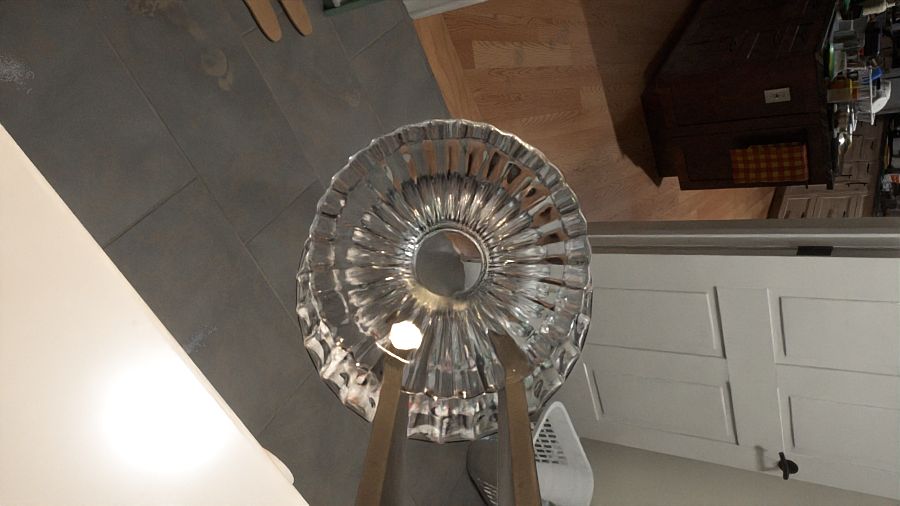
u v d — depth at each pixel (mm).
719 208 5046
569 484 2659
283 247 1703
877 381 1964
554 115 2876
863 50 3610
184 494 422
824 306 1939
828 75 3131
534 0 2717
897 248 1804
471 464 2364
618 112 3442
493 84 2482
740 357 2179
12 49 1199
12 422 342
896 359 1903
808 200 6329
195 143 1496
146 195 1407
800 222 2028
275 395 1691
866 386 1991
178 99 1461
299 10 1712
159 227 1432
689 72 3456
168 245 1449
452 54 2262
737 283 2049
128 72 1372
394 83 2035
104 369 380
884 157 6425
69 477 365
